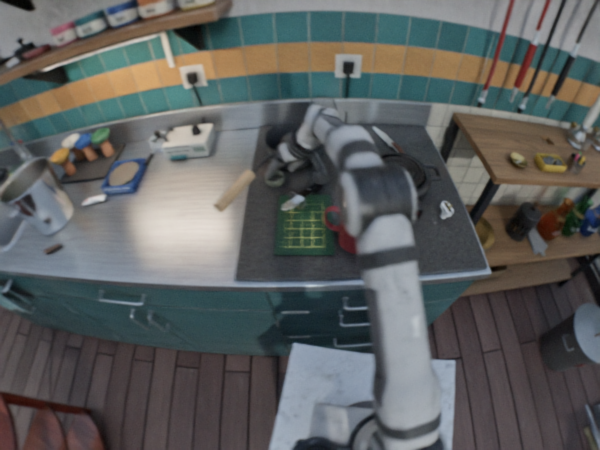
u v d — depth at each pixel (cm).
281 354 122.4
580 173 71.8
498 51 64.7
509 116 91.3
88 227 71.9
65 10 56.1
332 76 84.0
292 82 85.6
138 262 64.5
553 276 136.4
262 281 61.5
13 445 50.8
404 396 22.1
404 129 94.1
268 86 86.5
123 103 85.9
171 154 86.7
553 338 113.2
